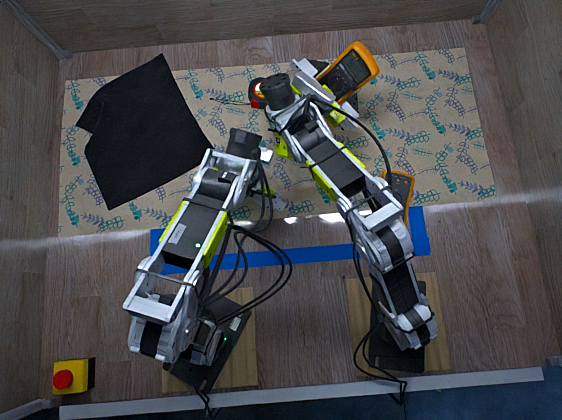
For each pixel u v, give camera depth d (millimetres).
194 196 606
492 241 958
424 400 1568
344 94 882
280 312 930
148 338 520
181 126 1043
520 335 907
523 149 972
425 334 733
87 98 1070
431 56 1078
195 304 558
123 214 992
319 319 924
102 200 1002
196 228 568
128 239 978
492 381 888
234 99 1060
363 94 1056
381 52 1085
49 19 973
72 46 1078
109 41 1071
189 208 590
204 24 1036
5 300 822
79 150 1035
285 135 721
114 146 1035
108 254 971
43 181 983
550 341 903
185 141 1034
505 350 900
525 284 933
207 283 597
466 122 1031
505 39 1009
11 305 838
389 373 876
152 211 992
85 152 1028
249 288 935
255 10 1001
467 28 1097
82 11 957
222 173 618
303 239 969
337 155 672
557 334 902
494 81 1058
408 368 877
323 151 687
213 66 1086
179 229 563
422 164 1007
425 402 1566
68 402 894
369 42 1093
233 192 617
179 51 1099
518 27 951
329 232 972
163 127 1044
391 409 1563
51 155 1026
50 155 1022
